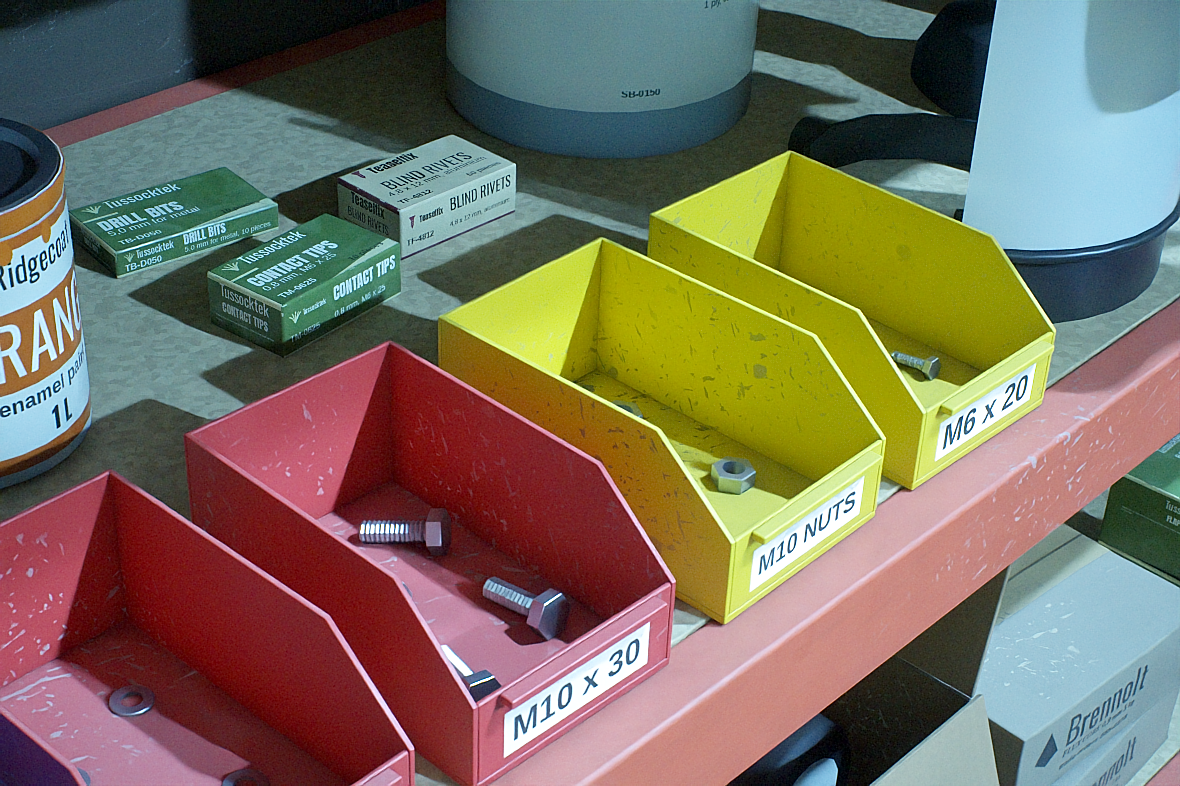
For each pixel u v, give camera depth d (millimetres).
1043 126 927
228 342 948
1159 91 935
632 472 781
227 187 1053
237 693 722
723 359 869
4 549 700
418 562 800
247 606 691
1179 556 1422
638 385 915
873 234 959
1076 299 988
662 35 1095
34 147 826
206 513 758
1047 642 1264
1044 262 965
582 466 747
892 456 863
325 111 1177
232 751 703
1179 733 1386
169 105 1179
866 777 1256
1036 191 946
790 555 797
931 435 854
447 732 689
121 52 1167
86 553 732
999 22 903
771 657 772
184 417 891
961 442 878
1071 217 955
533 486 774
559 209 1080
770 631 779
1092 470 950
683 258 911
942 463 874
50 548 717
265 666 699
